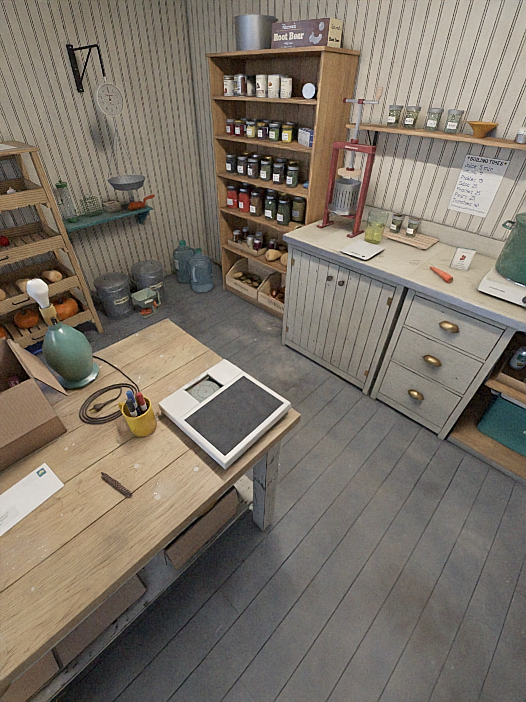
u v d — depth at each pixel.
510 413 1.673
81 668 0.986
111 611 1.090
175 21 2.377
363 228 2.087
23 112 2.019
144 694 1.090
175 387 1.087
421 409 1.910
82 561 0.689
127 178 2.394
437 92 1.607
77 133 2.288
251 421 0.922
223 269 3.087
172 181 2.996
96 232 2.721
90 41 2.082
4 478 0.830
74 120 2.237
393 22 1.587
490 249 1.762
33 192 1.895
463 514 1.579
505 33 1.334
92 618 1.073
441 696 1.086
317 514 1.582
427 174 1.822
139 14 2.197
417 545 1.472
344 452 1.848
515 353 1.604
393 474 1.745
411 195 1.936
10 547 0.705
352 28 1.724
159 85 2.520
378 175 2.018
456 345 1.576
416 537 1.499
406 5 1.518
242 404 0.970
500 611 1.273
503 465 1.702
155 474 0.849
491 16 1.337
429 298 1.564
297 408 2.092
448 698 1.081
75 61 2.064
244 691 1.102
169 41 2.416
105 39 2.134
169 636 1.217
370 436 1.932
